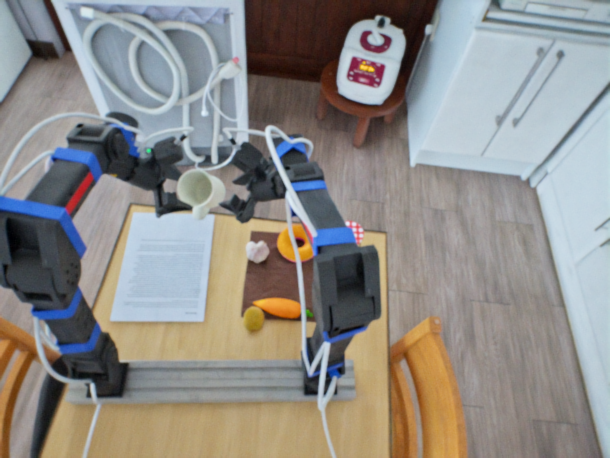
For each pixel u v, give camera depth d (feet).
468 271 6.522
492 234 6.915
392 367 3.608
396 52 6.482
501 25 5.175
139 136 6.390
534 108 6.089
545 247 6.872
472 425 5.379
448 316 6.113
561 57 5.247
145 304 3.339
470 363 5.787
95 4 4.676
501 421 5.434
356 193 7.108
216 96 5.773
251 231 3.758
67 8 4.663
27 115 7.370
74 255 2.003
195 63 5.393
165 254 3.575
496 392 5.616
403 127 8.000
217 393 2.924
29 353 3.672
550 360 5.905
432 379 3.083
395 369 3.576
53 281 1.922
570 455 5.296
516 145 6.717
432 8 7.007
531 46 5.301
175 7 4.779
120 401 2.882
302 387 3.014
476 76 5.725
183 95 5.675
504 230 6.976
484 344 5.943
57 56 8.109
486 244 6.805
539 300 6.370
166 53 5.020
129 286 3.404
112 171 2.622
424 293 6.268
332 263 1.834
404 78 8.186
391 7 7.204
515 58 5.456
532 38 5.226
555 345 6.025
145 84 5.537
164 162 2.708
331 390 2.610
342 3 7.209
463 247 6.739
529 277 6.560
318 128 7.800
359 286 1.982
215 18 4.946
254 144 7.470
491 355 5.870
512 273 6.570
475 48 5.385
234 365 3.030
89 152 2.234
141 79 5.467
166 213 2.923
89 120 7.431
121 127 2.541
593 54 5.323
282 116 7.879
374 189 7.184
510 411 5.507
